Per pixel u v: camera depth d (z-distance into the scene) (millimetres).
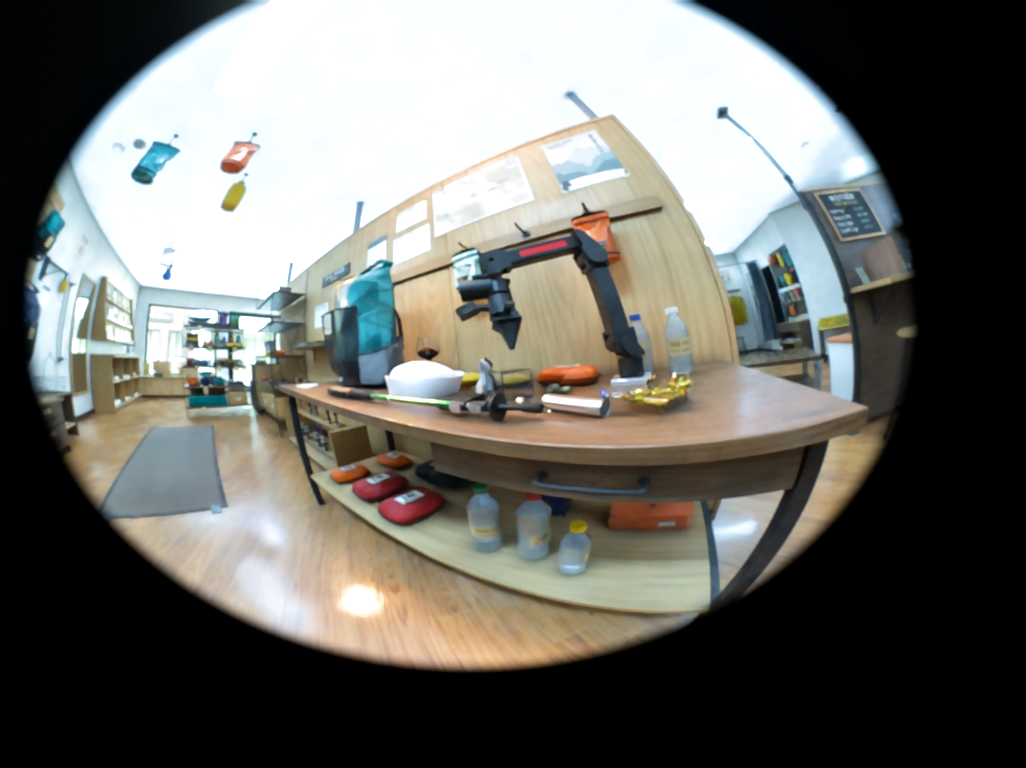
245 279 3247
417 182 1760
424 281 1224
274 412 1791
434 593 281
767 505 253
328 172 1442
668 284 628
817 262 1277
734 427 152
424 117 1073
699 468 162
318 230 2280
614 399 392
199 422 1536
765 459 116
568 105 970
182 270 2320
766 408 155
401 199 1980
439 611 204
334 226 2264
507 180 1008
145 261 1709
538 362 849
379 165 1482
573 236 573
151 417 1225
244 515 489
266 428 1792
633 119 1000
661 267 643
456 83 821
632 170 692
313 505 717
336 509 720
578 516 477
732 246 3091
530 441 259
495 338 960
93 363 824
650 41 351
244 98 564
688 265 592
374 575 338
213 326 2140
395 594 262
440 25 415
